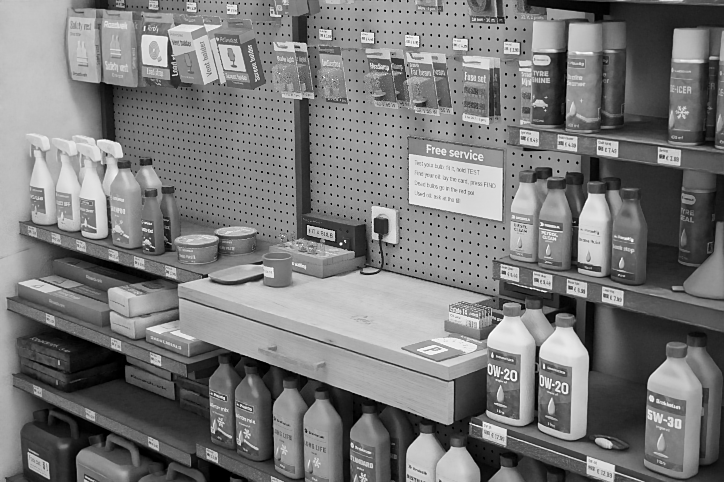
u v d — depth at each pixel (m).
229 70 3.347
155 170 3.911
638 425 2.533
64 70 3.912
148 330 3.420
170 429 3.480
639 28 2.621
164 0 3.736
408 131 3.131
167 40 3.533
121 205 3.491
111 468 3.608
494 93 2.811
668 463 2.285
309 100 3.366
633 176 2.692
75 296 3.715
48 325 3.714
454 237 3.083
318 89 3.334
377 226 3.215
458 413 2.594
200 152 3.736
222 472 3.931
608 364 2.821
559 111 2.483
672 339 2.692
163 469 3.539
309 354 2.848
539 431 2.509
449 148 3.040
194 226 3.780
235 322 3.020
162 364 3.334
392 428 2.909
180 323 3.181
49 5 3.842
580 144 2.400
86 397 3.725
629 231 2.343
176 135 3.805
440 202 3.090
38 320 3.751
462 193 3.034
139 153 3.956
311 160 3.400
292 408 3.020
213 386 3.229
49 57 3.870
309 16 3.311
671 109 2.278
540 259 2.486
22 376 3.906
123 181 3.483
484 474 3.075
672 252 2.600
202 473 3.423
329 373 2.811
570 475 2.561
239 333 3.017
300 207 3.417
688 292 2.301
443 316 2.879
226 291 3.096
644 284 2.370
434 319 2.857
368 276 3.216
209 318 3.091
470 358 2.596
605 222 2.394
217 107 3.645
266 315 2.933
